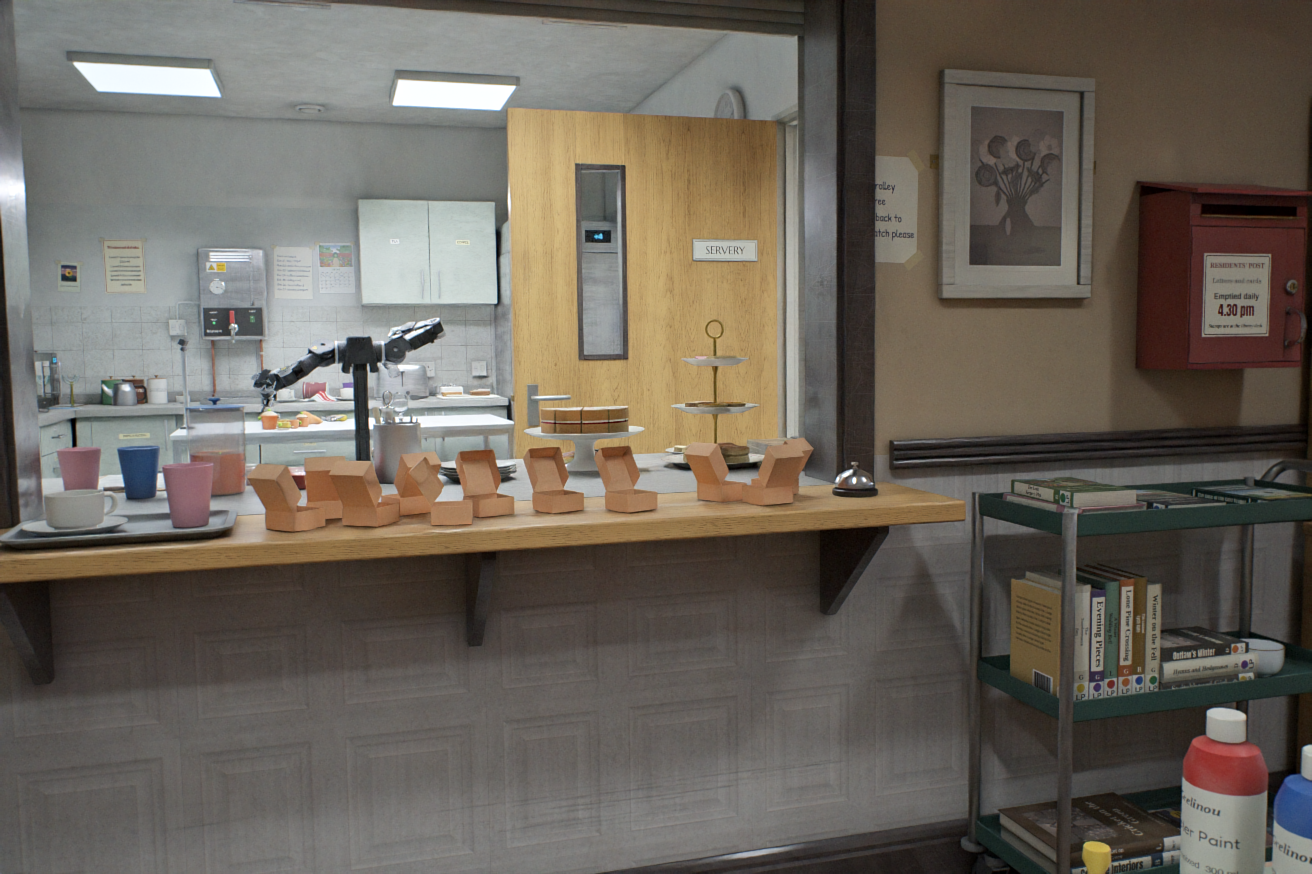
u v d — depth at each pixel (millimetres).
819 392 2289
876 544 2019
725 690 2199
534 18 2218
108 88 5342
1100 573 2132
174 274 6205
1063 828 1999
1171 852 2136
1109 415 2406
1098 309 2376
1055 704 2014
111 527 1679
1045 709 2043
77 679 1862
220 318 6088
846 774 2291
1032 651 2104
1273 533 2559
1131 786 2500
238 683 1936
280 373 4639
